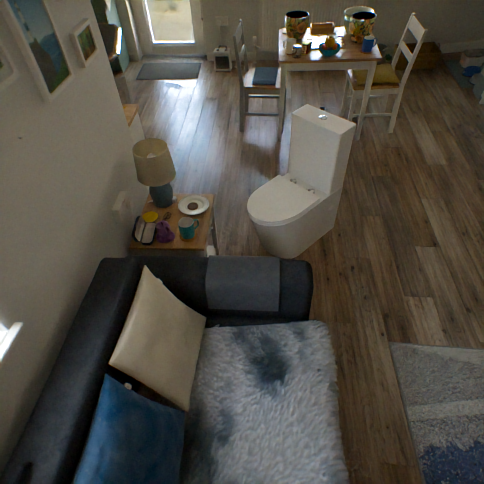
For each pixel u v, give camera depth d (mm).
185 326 1615
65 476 1070
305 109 2303
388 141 3513
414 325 2206
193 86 4475
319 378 1604
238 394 1540
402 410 1892
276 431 1445
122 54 4773
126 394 1255
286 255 2550
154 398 1561
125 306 1433
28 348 1240
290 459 1398
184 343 1578
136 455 1186
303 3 4322
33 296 1254
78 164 1515
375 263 2531
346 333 2185
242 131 3746
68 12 1449
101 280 1476
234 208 2974
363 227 2767
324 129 2158
